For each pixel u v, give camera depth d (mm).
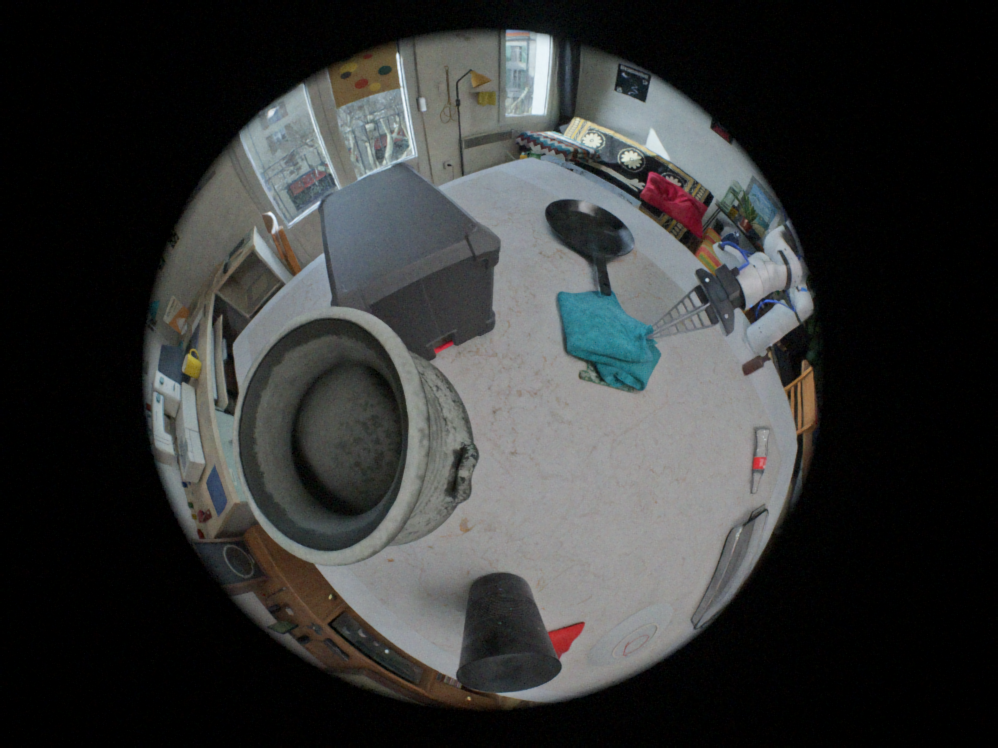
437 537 301
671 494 305
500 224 525
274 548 429
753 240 889
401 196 261
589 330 375
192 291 640
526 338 412
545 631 137
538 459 343
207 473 338
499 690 63
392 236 227
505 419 365
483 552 293
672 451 333
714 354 400
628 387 375
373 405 302
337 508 211
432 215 239
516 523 309
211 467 349
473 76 679
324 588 470
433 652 203
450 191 594
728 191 868
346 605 471
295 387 171
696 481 306
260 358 135
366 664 228
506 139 1615
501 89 1056
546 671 85
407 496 106
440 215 238
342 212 259
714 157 759
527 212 546
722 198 988
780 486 228
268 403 146
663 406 364
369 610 239
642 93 708
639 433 349
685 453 329
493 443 353
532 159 710
